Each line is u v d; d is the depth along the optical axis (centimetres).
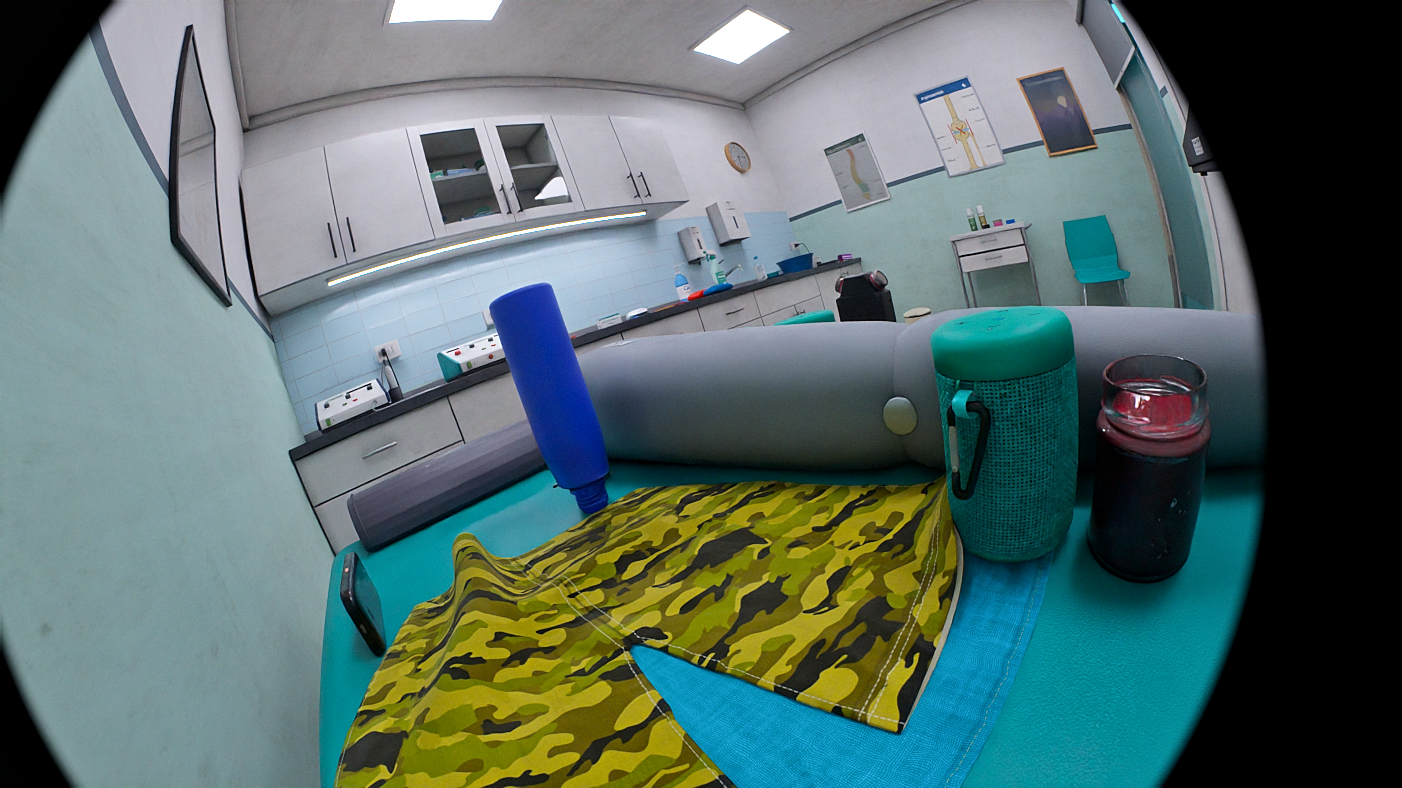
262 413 96.7
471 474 61.4
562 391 39.2
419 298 197.7
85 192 15.3
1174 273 102.4
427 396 144.5
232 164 106.9
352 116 170.4
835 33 220.5
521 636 23.6
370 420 133.2
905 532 21.0
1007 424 13.0
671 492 40.6
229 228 96.5
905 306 314.7
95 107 12.3
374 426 135.7
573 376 40.0
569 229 237.1
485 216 182.0
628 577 28.4
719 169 320.7
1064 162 151.7
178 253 47.3
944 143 224.9
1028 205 192.4
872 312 35.8
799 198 352.9
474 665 20.7
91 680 8.5
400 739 17.2
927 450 23.9
